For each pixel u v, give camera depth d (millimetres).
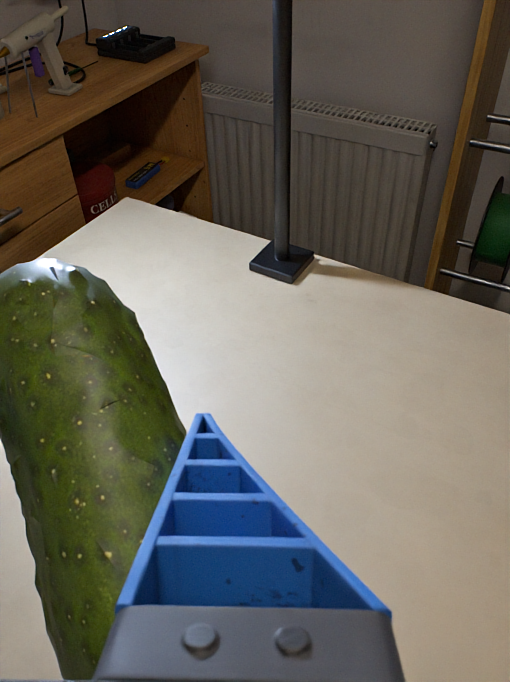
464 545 447
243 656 72
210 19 1364
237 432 533
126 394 151
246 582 97
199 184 1525
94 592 128
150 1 1413
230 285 692
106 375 151
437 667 386
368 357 598
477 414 540
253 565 96
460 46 1139
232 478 126
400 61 1211
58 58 1060
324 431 531
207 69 1449
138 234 778
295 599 98
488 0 852
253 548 95
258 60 1367
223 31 1366
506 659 389
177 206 1614
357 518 467
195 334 631
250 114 1355
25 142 954
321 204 1417
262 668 70
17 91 1122
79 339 154
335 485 489
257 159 1427
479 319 635
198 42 1416
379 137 1233
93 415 144
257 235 1575
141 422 149
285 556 95
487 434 523
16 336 154
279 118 587
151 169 1403
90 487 136
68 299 160
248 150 1426
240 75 1414
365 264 1460
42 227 1048
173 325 643
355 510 472
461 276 1209
